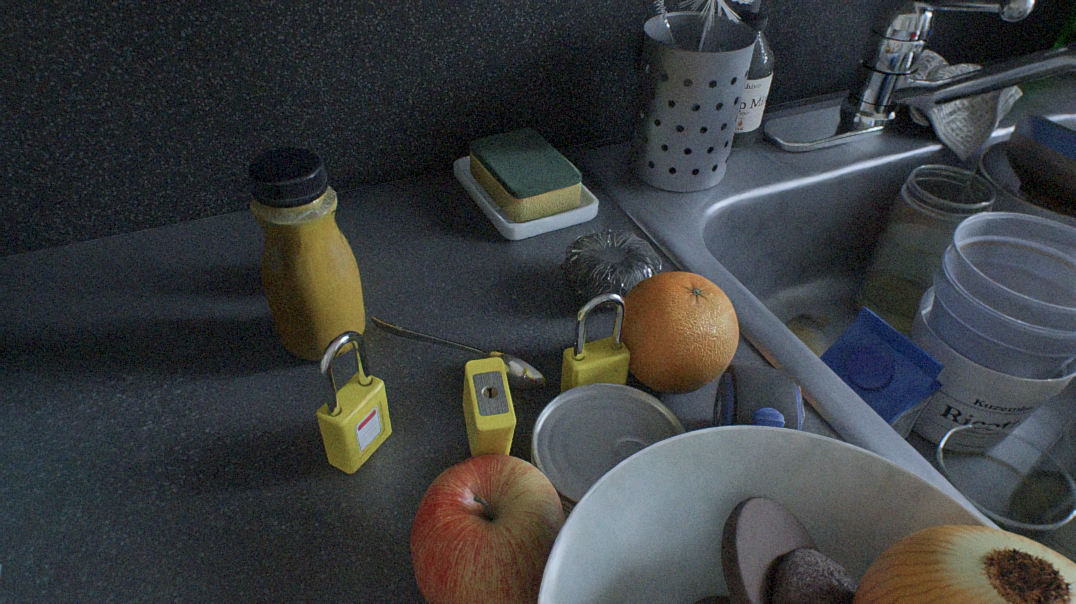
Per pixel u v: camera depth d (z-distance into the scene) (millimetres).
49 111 502
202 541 375
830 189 689
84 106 509
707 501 331
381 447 423
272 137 578
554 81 655
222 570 363
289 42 539
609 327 508
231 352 479
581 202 622
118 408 440
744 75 589
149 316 503
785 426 364
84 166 533
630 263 510
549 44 630
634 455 316
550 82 654
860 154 705
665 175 633
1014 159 668
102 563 364
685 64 567
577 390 412
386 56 576
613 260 516
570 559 285
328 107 582
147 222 578
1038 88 833
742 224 664
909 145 722
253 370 467
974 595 222
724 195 643
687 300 421
